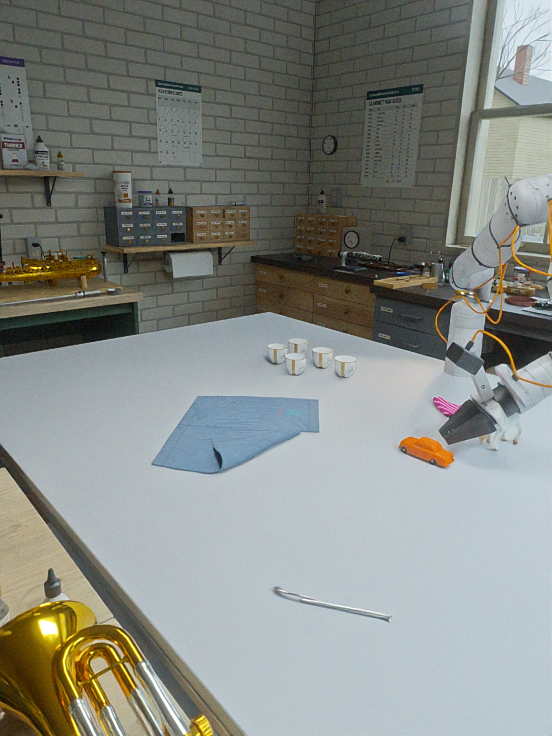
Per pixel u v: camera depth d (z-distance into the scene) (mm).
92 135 2902
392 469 1045
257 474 1016
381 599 716
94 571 834
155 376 1513
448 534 853
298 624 672
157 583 736
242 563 778
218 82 3287
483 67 2970
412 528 866
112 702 539
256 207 3696
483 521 888
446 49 2970
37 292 2382
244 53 3353
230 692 581
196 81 3198
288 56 3558
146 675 462
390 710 565
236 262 3704
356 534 848
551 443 1166
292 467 1044
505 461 1085
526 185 1065
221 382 1479
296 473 1023
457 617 689
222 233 3373
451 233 3195
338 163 3695
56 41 2683
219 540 827
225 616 682
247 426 1209
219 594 718
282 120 3653
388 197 3436
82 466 1031
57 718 453
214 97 3298
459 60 2923
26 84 2643
